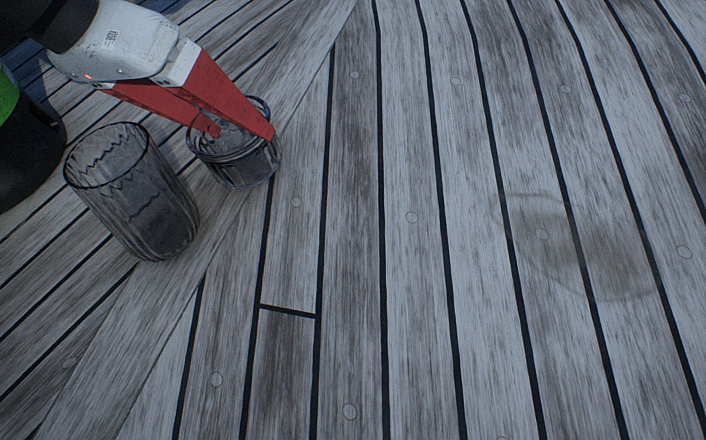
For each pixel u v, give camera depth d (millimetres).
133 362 467
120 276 521
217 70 464
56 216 578
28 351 487
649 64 586
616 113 553
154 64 419
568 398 403
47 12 406
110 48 413
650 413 389
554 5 663
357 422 414
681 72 573
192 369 457
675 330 421
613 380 406
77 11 418
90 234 557
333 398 427
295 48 683
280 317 474
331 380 436
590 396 402
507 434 395
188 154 603
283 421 422
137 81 515
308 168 567
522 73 604
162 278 513
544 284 458
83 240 553
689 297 434
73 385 461
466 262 480
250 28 721
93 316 499
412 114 591
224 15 747
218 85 467
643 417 388
